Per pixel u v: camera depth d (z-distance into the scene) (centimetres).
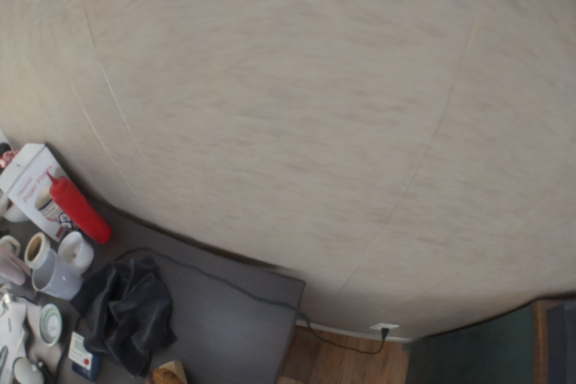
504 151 11.3
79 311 26.5
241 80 14.3
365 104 13.2
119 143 24.6
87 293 29.1
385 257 27.1
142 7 10.4
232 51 12.6
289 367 82.1
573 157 7.9
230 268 36.8
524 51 6.1
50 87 18.9
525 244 16.9
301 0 9.2
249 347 28.4
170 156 23.5
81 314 26.8
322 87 13.2
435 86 10.6
